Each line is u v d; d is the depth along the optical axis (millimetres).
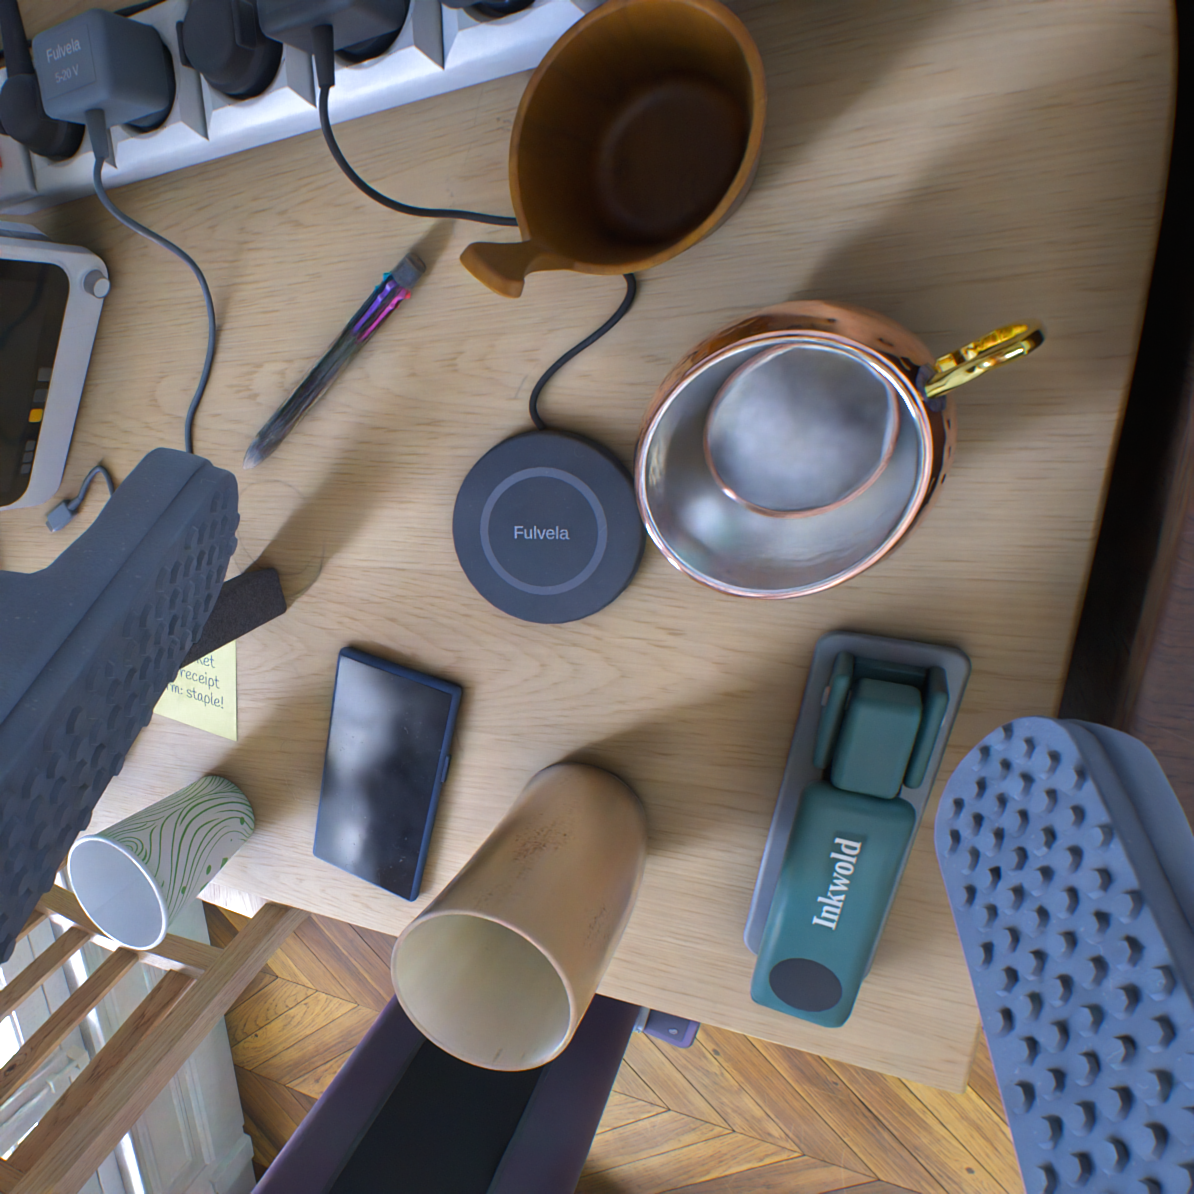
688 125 310
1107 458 287
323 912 583
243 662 538
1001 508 308
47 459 542
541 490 388
